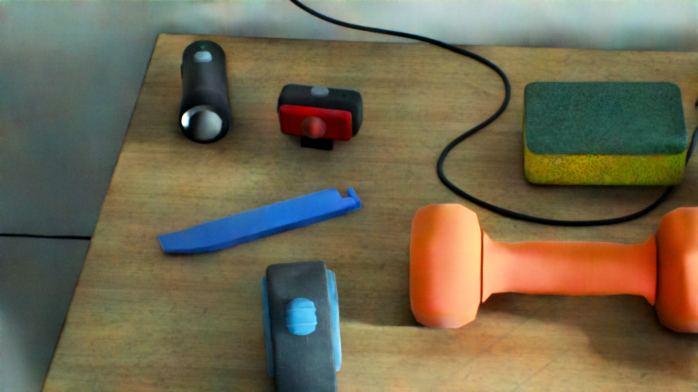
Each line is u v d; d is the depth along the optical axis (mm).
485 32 1312
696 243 986
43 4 1336
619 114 1121
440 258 991
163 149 1164
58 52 1361
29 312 1528
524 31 1309
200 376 1006
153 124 1184
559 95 1138
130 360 1017
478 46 1244
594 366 1005
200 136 1146
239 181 1137
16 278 1505
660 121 1115
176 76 1225
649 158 1104
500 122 1177
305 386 963
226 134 1154
